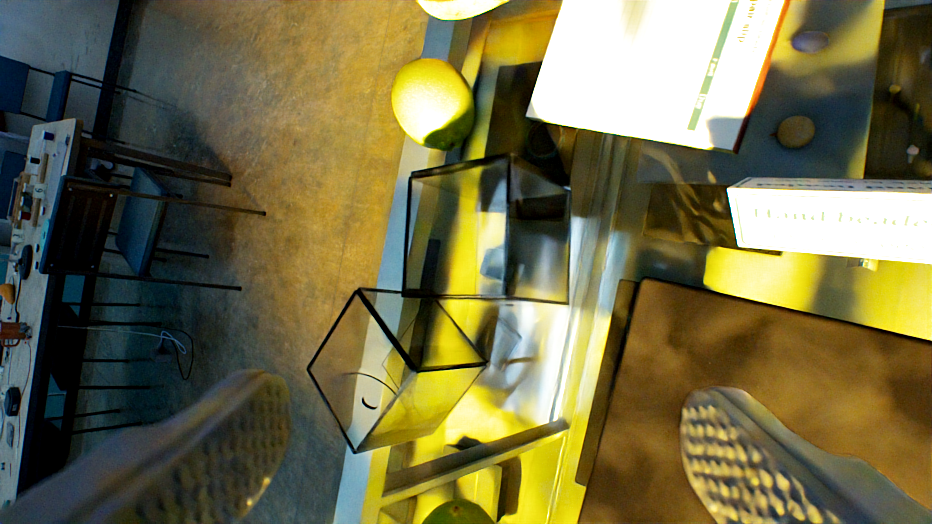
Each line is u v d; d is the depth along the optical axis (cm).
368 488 42.3
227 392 9.8
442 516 29.7
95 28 397.0
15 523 5.6
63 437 388.6
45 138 216.5
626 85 29.5
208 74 295.2
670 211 70.9
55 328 208.7
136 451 7.4
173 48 338.1
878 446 20.6
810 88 42.5
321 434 192.2
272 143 238.3
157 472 7.0
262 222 235.9
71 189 172.2
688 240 69.0
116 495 6.4
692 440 11.1
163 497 7.0
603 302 76.4
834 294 58.3
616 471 27.5
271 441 10.9
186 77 316.6
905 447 20.0
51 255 175.8
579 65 31.6
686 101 27.2
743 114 25.4
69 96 391.3
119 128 394.1
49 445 268.2
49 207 210.2
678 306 26.5
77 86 394.4
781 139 42.9
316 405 195.9
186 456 7.7
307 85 224.9
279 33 246.8
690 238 68.9
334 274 197.4
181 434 8.0
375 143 190.6
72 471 6.8
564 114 32.0
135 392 313.8
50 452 266.7
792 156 43.0
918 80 54.5
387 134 186.8
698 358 25.5
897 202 18.1
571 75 31.9
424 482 49.5
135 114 372.6
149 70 364.4
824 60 42.1
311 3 231.3
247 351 232.2
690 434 11.2
